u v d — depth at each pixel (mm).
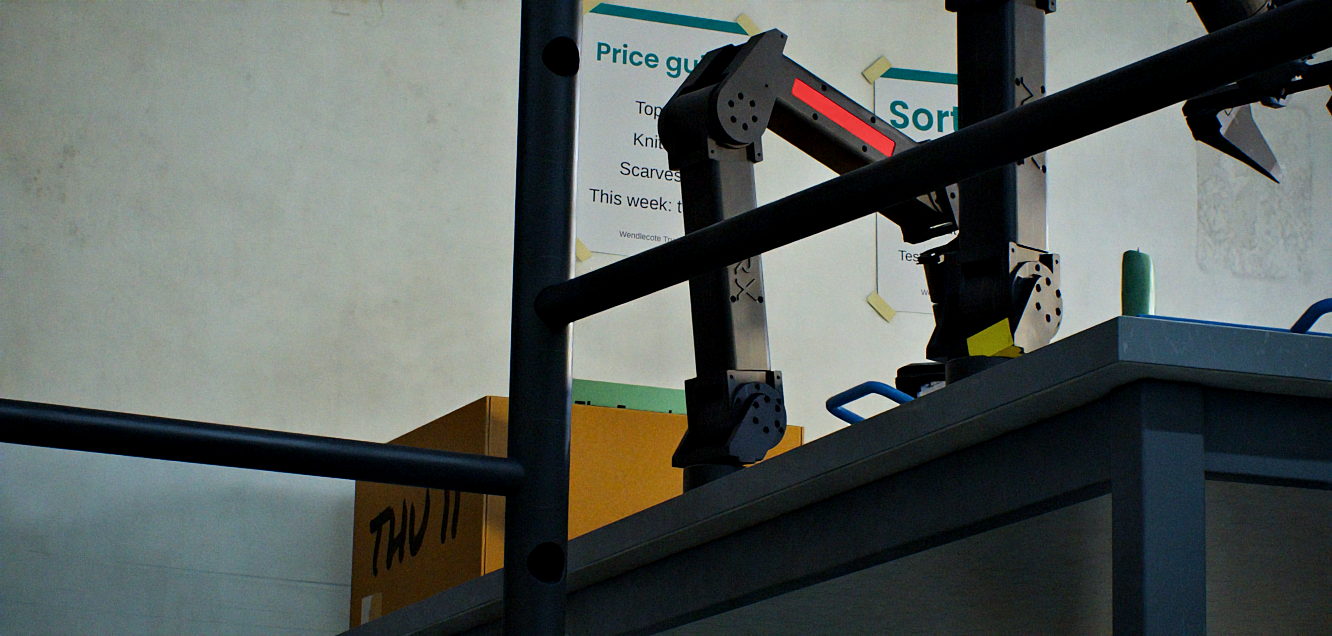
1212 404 1971
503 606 1588
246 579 3731
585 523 3372
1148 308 2816
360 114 3879
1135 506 1943
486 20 3953
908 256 4077
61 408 1490
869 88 4105
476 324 3878
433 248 3878
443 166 3901
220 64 3833
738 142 2971
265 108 3841
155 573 3698
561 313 1592
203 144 3809
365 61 3893
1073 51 4210
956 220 3113
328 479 3784
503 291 3896
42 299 3713
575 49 1643
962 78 2537
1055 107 1263
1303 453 1985
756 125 2984
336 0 3895
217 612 3713
